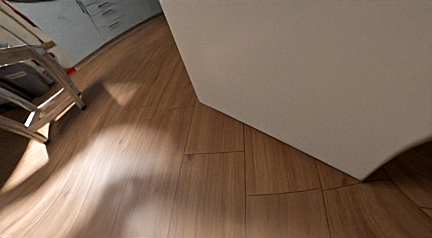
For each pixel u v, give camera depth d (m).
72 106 1.081
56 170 0.614
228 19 0.266
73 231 0.393
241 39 0.279
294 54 0.228
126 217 0.404
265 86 0.319
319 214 0.303
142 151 0.566
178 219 0.379
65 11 1.569
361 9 0.128
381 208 0.266
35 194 0.539
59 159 0.667
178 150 0.531
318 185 0.349
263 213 0.345
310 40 0.195
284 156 0.428
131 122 0.700
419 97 0.140
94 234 0.376
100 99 0.971
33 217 0.464
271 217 0.333
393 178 0.294
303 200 0.337
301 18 0.182
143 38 1.792
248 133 0.510
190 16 0.321
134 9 2.200
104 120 0.779
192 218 0.374
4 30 1.649
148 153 0.553
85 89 1.232
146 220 0.390
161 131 0.612
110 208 0.431
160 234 0.357
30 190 0.564
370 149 0.219
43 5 1.453
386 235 0.242
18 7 1.380
